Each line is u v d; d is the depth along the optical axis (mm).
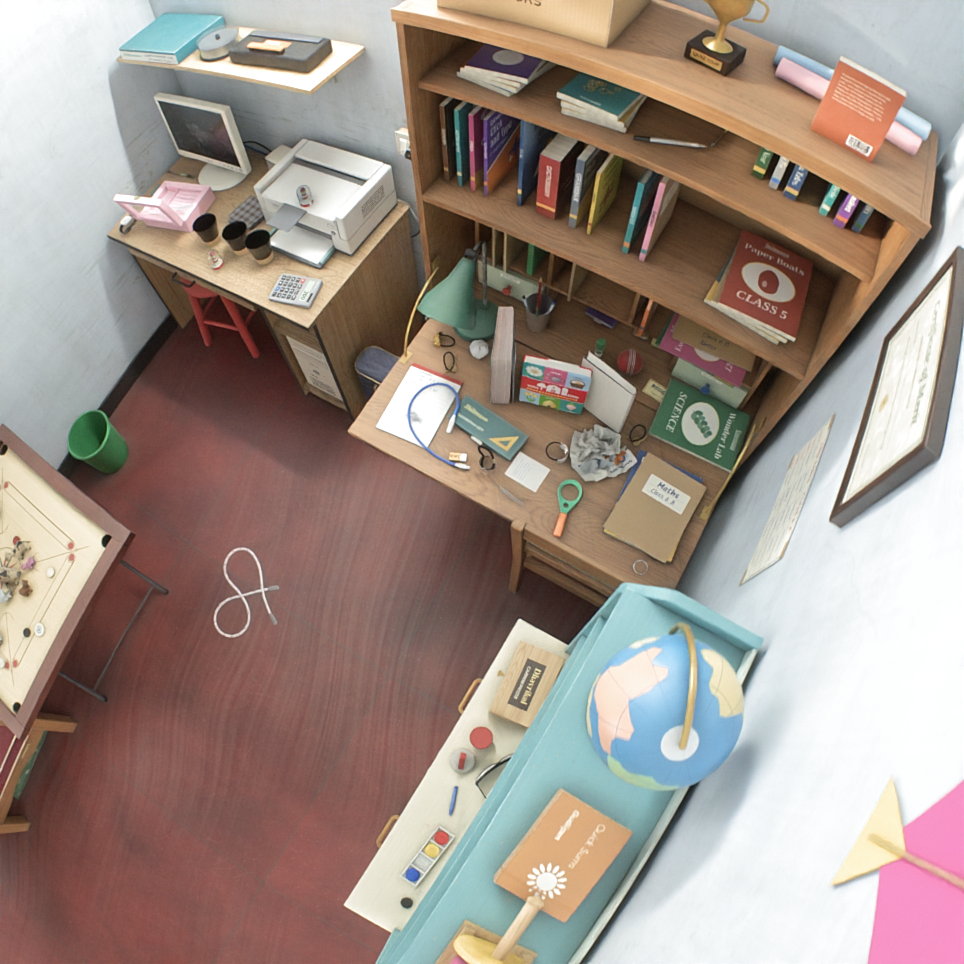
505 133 1353
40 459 1908
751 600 1106
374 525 2495
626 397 1627
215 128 1823
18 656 1722
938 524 536
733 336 1355
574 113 1119
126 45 1503
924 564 530
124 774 2178
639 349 1886
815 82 873
